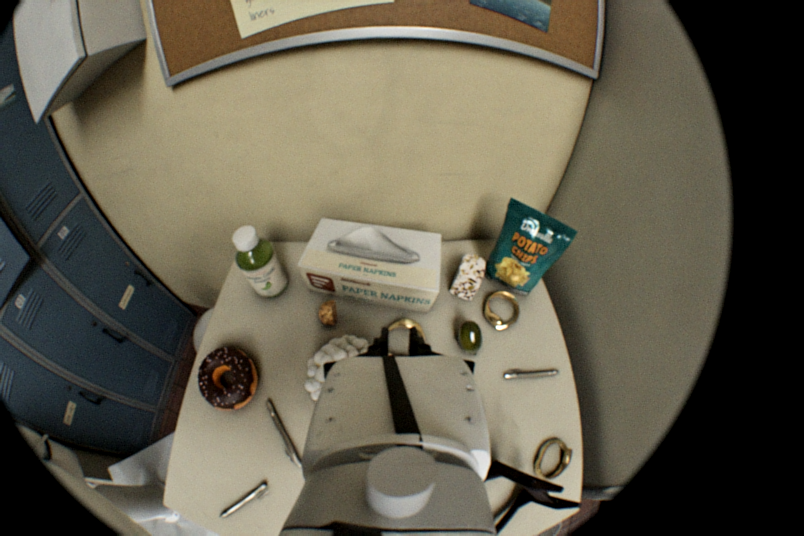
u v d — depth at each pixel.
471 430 0.064
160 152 0.401
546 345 0.255
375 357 0.154
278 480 0.168
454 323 0.328
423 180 0.397
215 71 0.290
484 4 0.178
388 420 0.080
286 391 0.275
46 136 0.290
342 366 0.141
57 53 0.098
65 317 0.351
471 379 0.105
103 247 0.578
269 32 0.240
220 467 0.171
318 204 0.461
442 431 0.067
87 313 0.454
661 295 0.087
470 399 0.086
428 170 0.382
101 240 0.570
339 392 0.109
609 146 0.197
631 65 0.100
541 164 0.332
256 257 0.357
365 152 0.374
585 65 0.179
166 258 0.723
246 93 0.317
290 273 0.440
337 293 0.385
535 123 0.285
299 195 0.450
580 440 0.107
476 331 0.273
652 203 0.119
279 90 0.313
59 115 0.304
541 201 0.386
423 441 0.055
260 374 0.295
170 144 0.387
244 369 0.269
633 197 0.157
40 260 0.289
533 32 0.182
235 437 0.214
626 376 0.103
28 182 0.243
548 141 0.299
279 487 0.159
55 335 0.285
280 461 0.191
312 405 0.258
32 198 0.264
